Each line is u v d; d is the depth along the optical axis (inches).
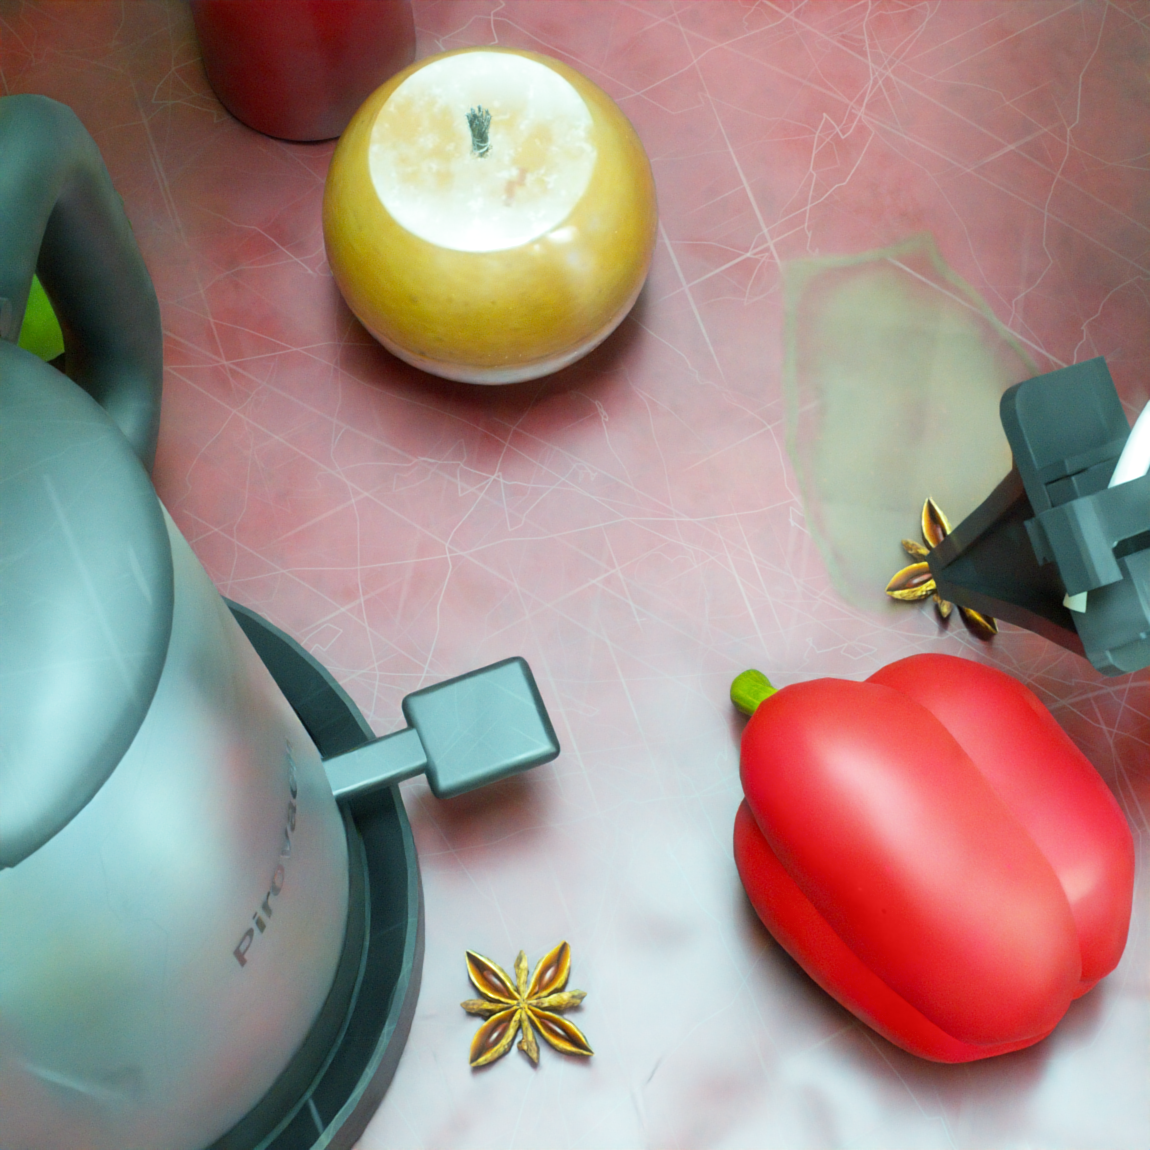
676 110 31.71
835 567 29.68
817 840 25.93
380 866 27.94
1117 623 24.20
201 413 30.54
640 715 29.20
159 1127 25.41
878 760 25.87
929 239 31.05
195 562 23.03
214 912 23.66
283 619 29.67
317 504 30.12
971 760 26.17
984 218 31.13
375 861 27.99
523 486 30.14
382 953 27.61
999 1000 25.90
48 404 21.81
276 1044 26.09
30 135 23.38
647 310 30.84
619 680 29.34
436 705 27.56
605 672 29.37
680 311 30.82
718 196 31.31
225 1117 26.12
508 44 32.06
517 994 27.91
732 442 30.25
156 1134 25.49
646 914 28.45
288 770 25.02
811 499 30.00
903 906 25.72
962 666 26.73
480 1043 27.80
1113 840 26.23
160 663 21.18
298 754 25.65
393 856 27.87
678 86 31.81
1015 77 31.74
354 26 30.10
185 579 22.10
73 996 22.73
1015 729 26.34
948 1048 26.53
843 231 31.11
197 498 30.19
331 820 26.73
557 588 29.72
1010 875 25.76
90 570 21.25
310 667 28.51
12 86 32.04
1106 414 25.00
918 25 32.01
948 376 30.42
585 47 32.02
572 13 32.19
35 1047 23.10
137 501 21.55
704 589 29.67
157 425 27.72
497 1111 27.79
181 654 21.72
